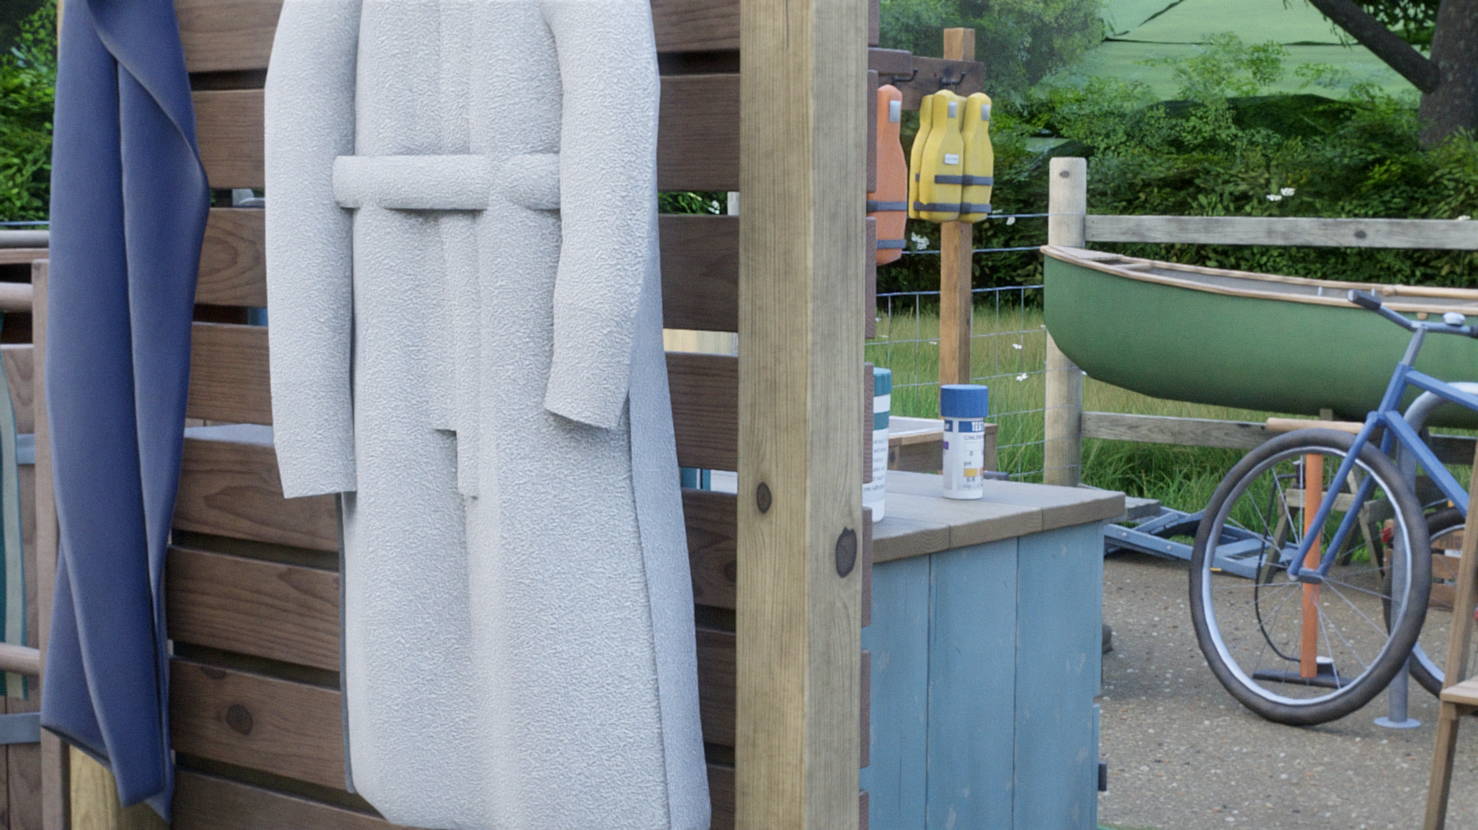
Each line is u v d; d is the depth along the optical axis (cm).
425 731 194.3
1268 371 718.1
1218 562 747.0
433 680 193.8
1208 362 734.6
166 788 221.9
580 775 184.9
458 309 186.8
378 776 197.0
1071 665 220.5
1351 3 2005.9
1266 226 802.1
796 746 183.0
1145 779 486.6
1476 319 669.8
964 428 217.1
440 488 192.1
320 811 228.4
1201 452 934.9
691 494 197.4
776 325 181.6
